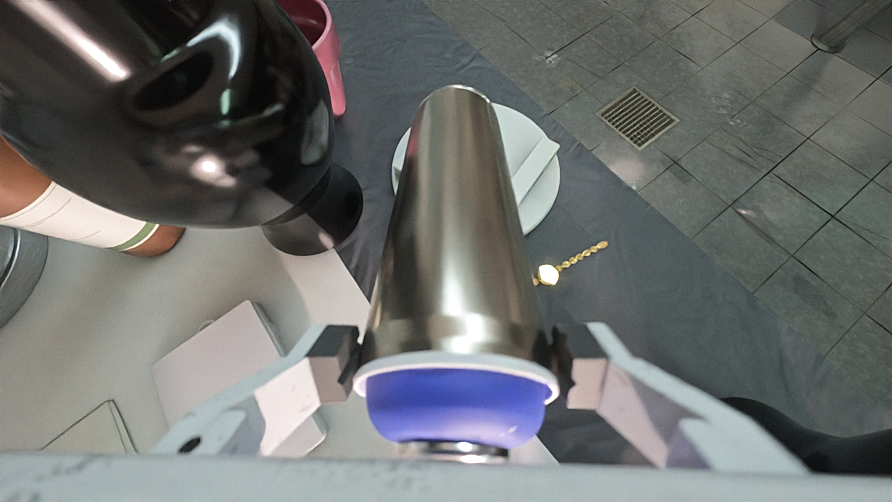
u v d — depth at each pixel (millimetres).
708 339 324
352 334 87
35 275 375
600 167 400
